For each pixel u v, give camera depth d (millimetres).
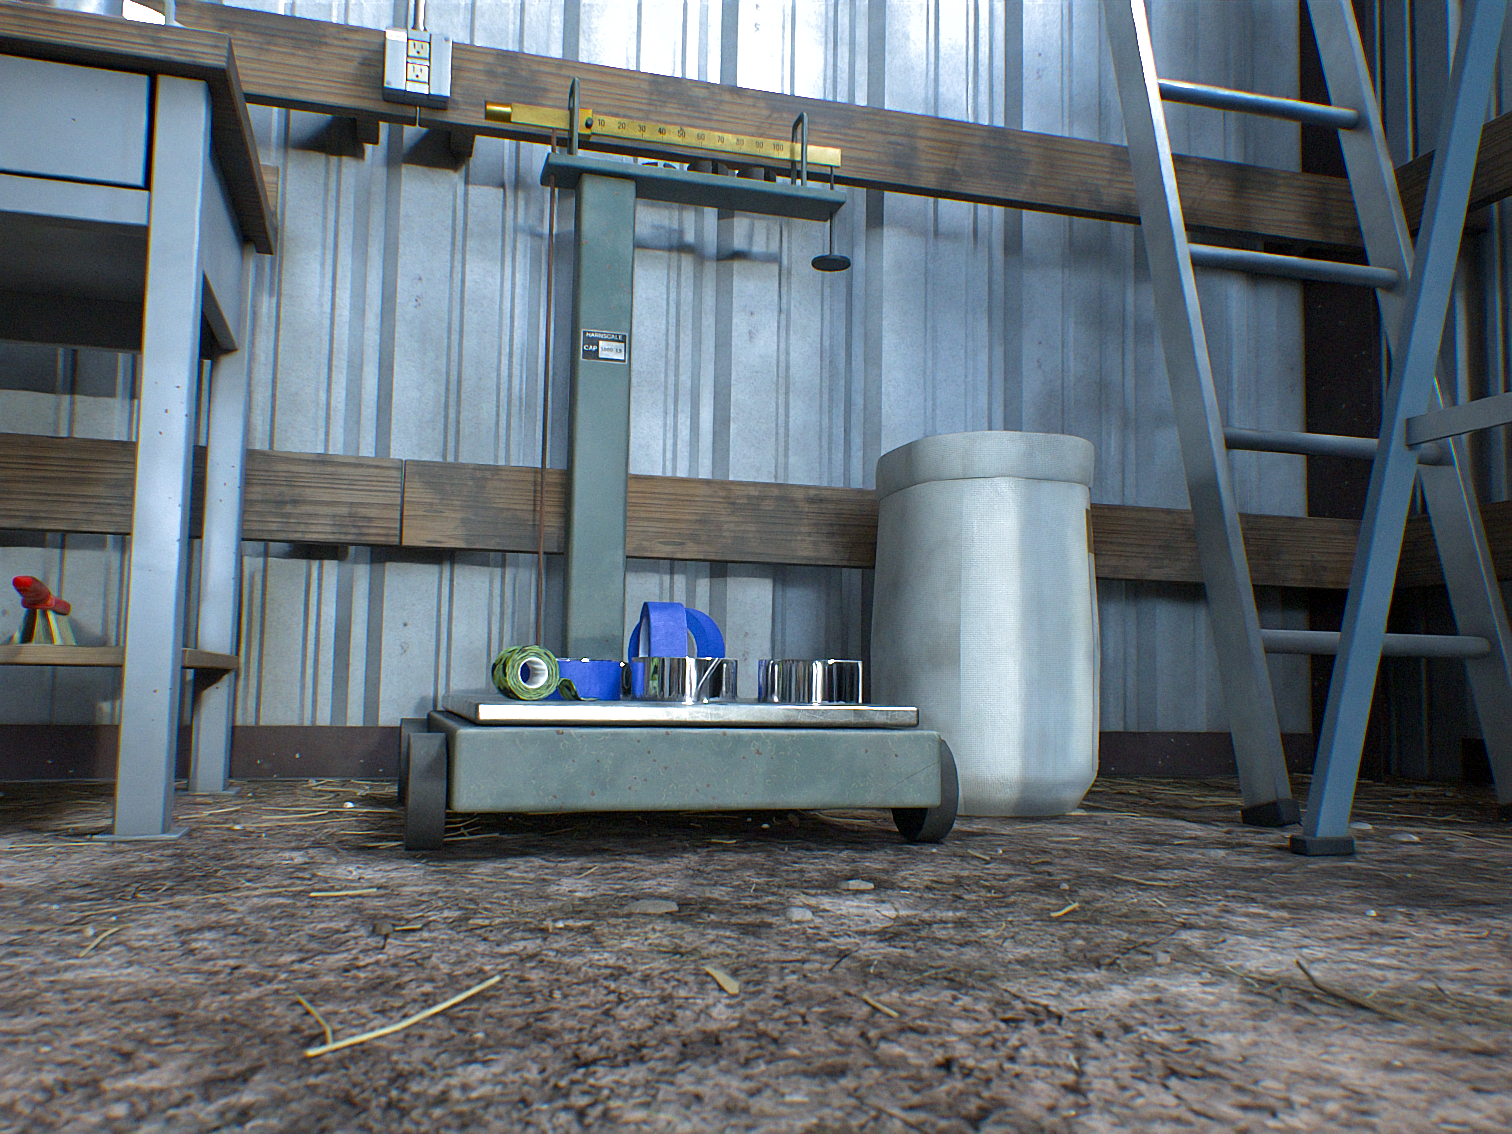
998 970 778
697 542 2176
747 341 2442
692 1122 499
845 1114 512
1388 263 2061
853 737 1320
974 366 2580
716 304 2461
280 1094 525
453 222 2301
